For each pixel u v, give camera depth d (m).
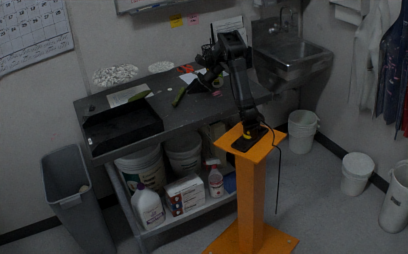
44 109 1.693
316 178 2.305
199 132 2.170
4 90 1.509
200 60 1.504
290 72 1.972
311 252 1.776
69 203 1.457
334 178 2.279
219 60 1.538
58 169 1.850
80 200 1.482
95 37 1.665
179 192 1.745
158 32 1.840
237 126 1.469
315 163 2.443
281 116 2.694
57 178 1.867
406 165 1.725
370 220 1.895
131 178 1.796
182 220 1.820
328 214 2.006
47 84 1.639
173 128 1.430
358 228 1.861
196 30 1.954
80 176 1.947
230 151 1.331
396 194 1.616
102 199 2.186
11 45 1.413
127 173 1.779
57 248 1.910
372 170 1.965
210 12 1.939
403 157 1.834
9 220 1.857
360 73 1.941
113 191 2.080
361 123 2.128
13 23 1.366
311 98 2.562
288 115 2.733
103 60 1.753
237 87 1.298
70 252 1.886
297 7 2.245
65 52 1.614
